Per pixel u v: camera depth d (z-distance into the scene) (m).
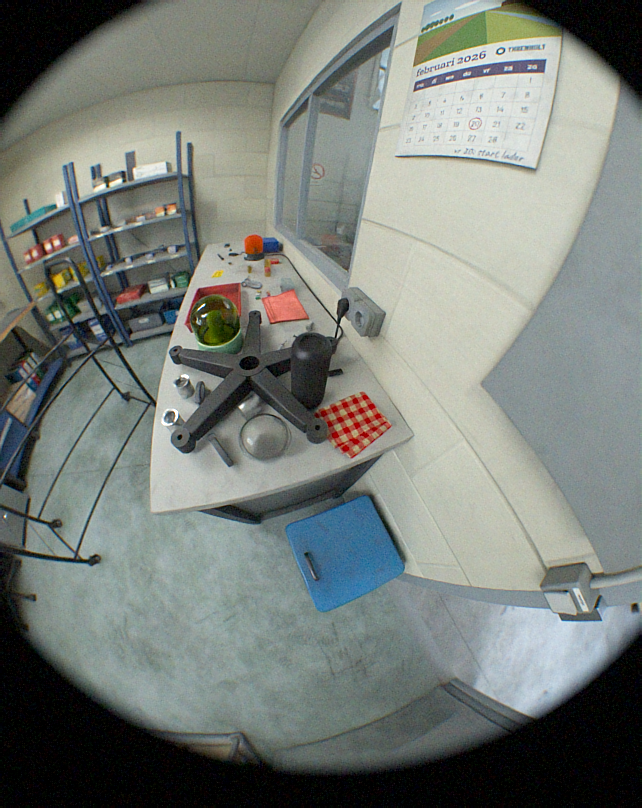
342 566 0.499
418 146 0.241
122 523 0.697
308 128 0.647
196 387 0.430
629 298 0.055
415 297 0.388
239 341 0.568
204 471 0.336
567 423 0.118
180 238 1.663
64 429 0.915
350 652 0.458
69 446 0.852
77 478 0.737
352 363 0.612
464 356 0.309
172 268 1.824
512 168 0.140
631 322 0.057
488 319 0.255
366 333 0.509
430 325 0.368
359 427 0.454
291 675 0.331
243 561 0.778
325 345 0.376
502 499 0.248
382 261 0.453
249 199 1.699
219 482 0.328
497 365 0.191
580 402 0.107
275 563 0.804
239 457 0.372
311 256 0.923
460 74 0.097
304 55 0.375
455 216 0.252
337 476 0.768
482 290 0.253
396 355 0.485
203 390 0.453
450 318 0.322
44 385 0.942
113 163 0.777
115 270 1.190
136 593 0.442
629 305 0.056
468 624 0.505
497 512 0.253
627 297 0.057
